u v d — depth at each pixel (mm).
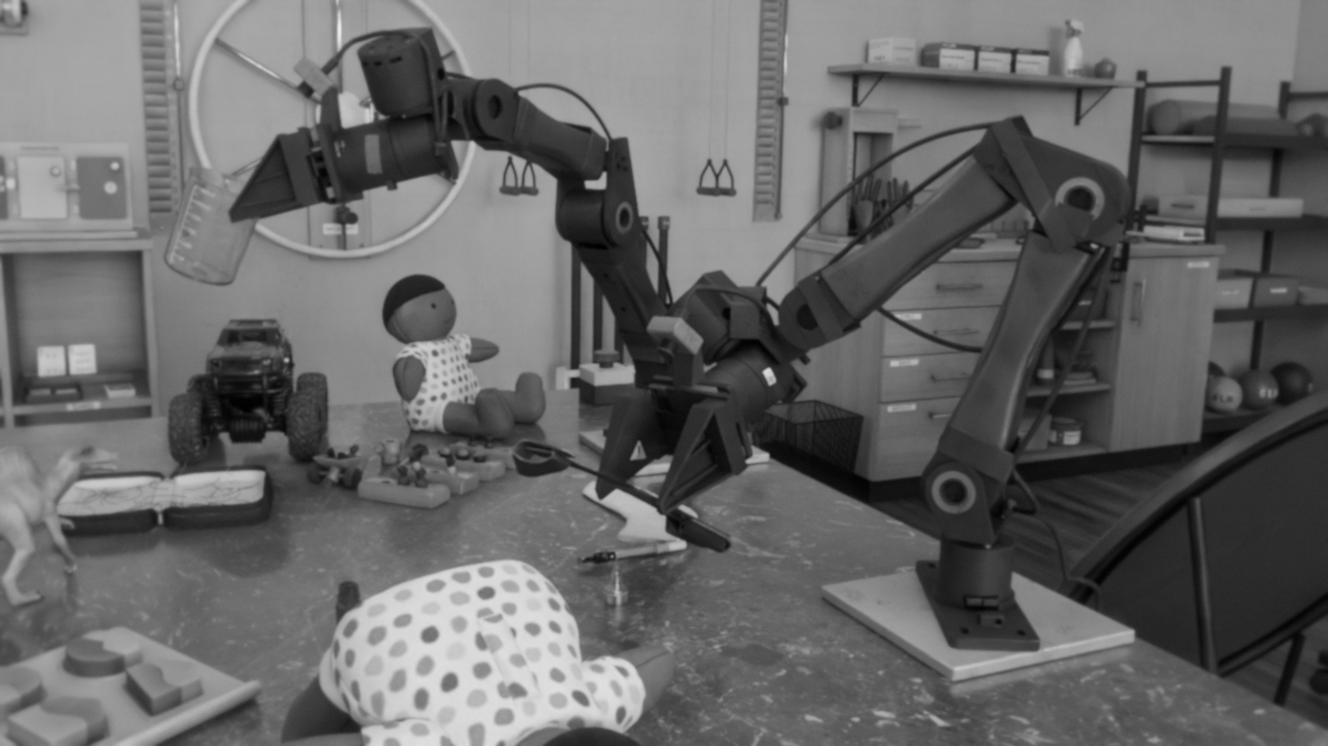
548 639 703
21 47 3119
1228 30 4991
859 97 4263
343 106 3415
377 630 668
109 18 3197
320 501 1373
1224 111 4450
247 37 3356
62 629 1001
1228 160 5126
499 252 3789
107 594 1080
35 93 3153
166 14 3243
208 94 3339
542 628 705
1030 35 4544
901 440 3909
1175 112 4716
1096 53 4701
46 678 872
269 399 1549
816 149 4224
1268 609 2152
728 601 1104
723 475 1025
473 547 1232
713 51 3677
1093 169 931
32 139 3169
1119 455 4445
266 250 3482
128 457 1536
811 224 1193
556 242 3866
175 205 3340
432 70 1091
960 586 1040
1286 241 5290
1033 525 3779
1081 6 4627
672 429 1094
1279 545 1959
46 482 1114
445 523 1307
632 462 1079
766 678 946
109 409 3362
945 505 1026
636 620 1055
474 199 3724
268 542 1231
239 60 3358
